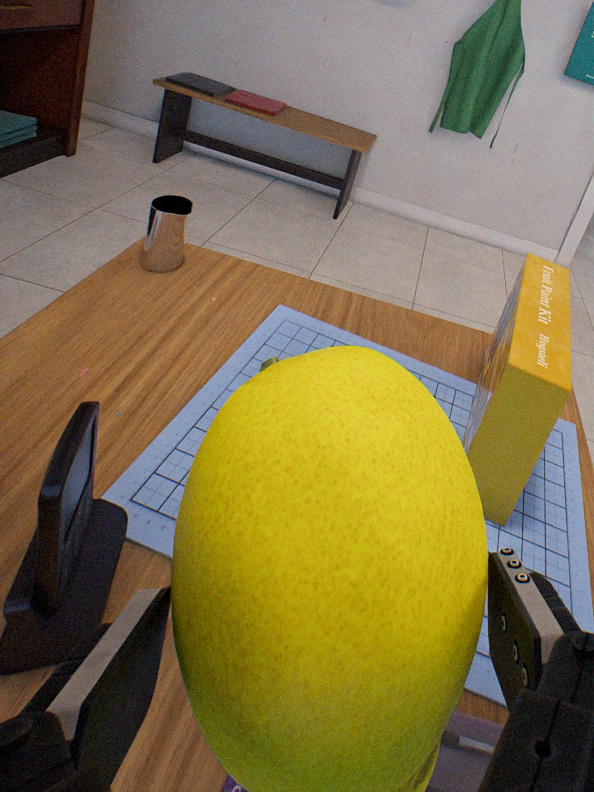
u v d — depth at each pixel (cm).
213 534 10.1
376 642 9.3
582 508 53.8
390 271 214.3
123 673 8.9
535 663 9.3
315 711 8.8
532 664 9.3
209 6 235.1
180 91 219.4
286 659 9.0
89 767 6.1
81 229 173.7
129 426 45.9
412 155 256.4
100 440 44.0
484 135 253.3
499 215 266.1
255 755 8.8
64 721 7.7
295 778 8.8
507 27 231.4
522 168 258.4
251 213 219.6
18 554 35.2
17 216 169.0
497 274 243.4
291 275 74.1
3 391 45.0
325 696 8.9
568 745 6.5
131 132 251.6
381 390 12.6
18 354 48.7
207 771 29.3
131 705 9.4
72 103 204.9
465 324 197.5
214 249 188.0
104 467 42.1
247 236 202.8
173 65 243.1
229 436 11.5
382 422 11.7
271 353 58.9
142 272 64.5
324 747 8.8
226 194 227.3
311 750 8.7
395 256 226.9
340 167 258.3
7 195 177.1
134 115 249.2
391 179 260.2
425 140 254.1
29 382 46.6
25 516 37.3
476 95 236.3
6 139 184.7
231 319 62.2
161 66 243.2
